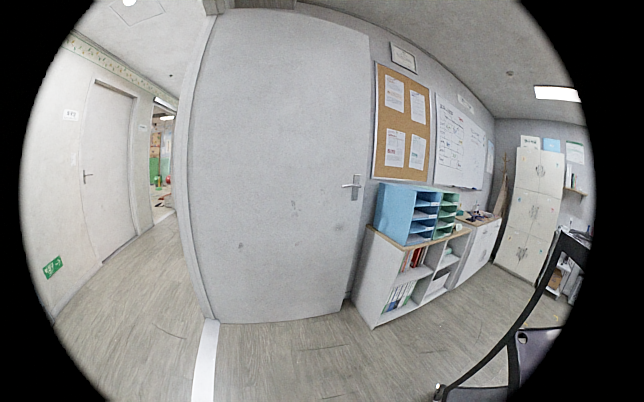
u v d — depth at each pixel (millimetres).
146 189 1949
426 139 1174
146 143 1825
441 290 1180
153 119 4350
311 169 849
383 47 935
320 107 794
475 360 360
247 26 581
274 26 619
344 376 588
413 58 998
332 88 787
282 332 924
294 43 676
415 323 926
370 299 1023
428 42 862
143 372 255
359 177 929
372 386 490
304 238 918
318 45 709
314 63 731
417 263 1068
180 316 829
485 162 1574
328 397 451
